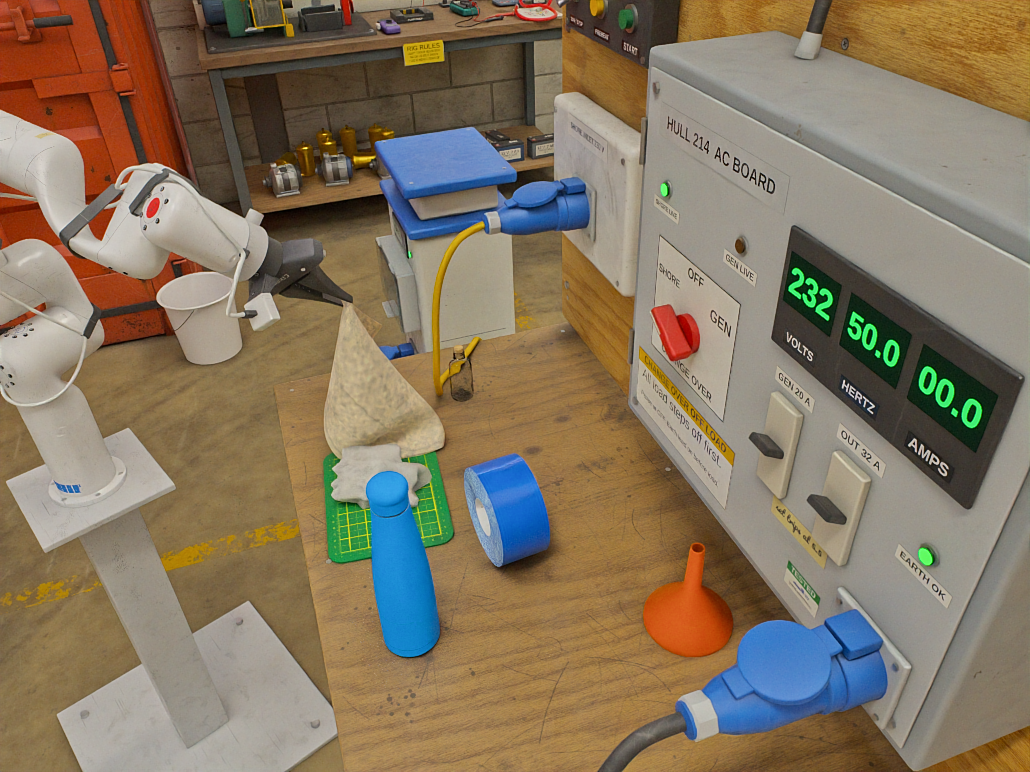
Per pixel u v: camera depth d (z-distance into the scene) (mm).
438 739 901
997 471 470
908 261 500
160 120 3449
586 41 1206
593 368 1470
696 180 717
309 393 1439
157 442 2699
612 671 963
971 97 598
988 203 449
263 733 1825
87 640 2062
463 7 3708
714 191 693
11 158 987
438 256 1577
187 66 3898
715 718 583
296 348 3136
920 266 491
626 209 1090
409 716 925
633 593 1055
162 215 916
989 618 509
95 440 1360
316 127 4252
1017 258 428
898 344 516
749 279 671
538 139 4080
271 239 1037
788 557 711
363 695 949
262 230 1019
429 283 1604
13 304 1201
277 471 2560
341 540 1145
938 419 498
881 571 592
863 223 530
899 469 549
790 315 620
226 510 2426
